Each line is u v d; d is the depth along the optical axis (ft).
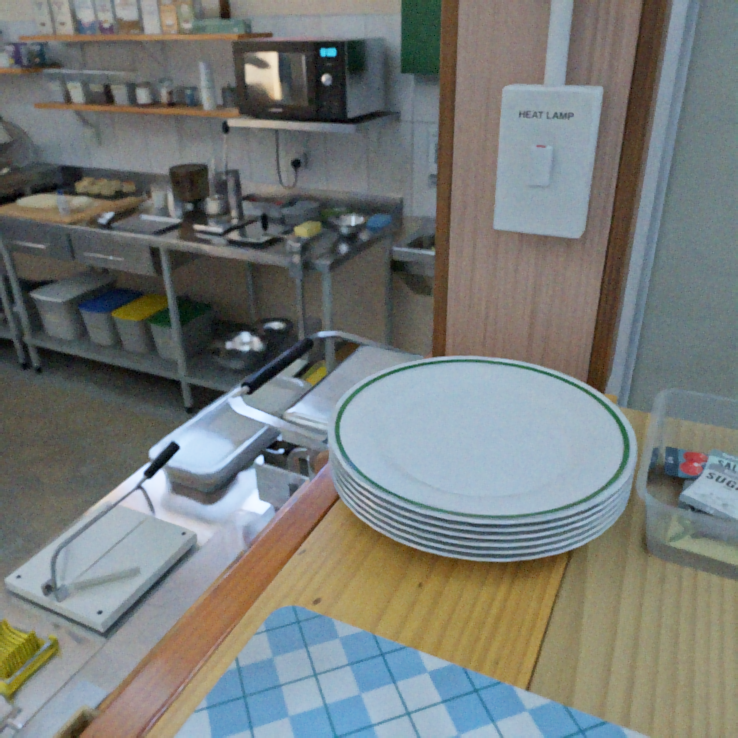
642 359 4.161
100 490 9.189
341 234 9.267
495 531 1.402
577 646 1.299
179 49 10.668
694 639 1.309
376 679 1.233
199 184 10.658
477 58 1.847
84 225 10.111
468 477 1.590
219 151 11.151
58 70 11.100
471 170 1.985
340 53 8.158
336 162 10.315
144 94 10.557
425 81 9.223
